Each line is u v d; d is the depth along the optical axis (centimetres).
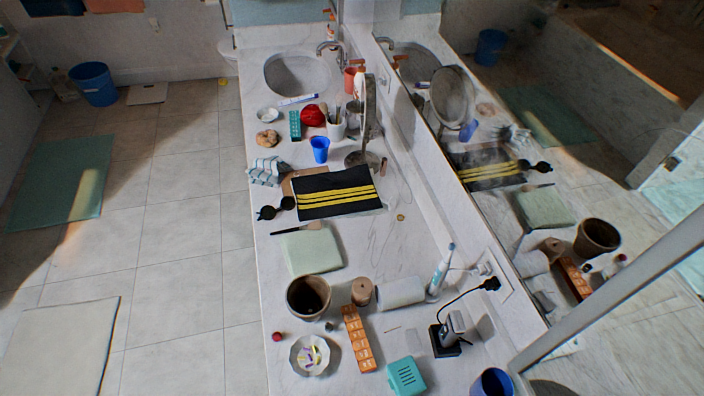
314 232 109.7
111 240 208.8
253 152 134.7
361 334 90.0
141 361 167.4
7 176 229.4
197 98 300.3
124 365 166.0
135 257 202.2
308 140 140.3
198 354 170.3
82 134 266.3
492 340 87.5
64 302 184.0
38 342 170.4
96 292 188.1
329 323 92.8
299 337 89.1
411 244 111.0
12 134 239.6
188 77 315.4
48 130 267.7
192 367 166.6
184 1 272.5
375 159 132.4
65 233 210.6
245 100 155.5
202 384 162.2
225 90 309.2
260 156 133.5
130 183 237.4
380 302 94.4
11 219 214.1
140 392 159.2
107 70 276.3
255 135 141.0
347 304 97.7
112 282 192.1
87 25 268.8
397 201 122.0
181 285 192.5
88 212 219.5
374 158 132.6
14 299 184.1
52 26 264.0
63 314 178.9
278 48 185.4
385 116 139.5
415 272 104.8
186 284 193.0
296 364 86.3
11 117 241.3
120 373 163.8
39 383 159.3
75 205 223.1
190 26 286.4
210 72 316.8
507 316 83.3
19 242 205.6
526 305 75.6
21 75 265.5
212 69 315.3
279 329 92.6
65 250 203.4
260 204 118.8
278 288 99.9
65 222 214.3
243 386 162.3
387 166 132.7
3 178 225.3
